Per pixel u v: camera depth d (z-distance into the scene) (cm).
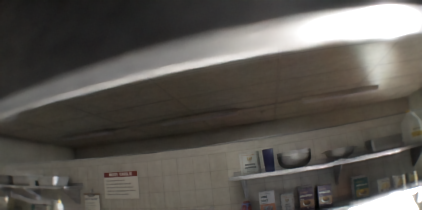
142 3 49.6
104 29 50.5
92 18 52.7
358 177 165.9
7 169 272.7
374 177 170.6
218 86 259.5
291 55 201.3
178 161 215.3
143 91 249.2
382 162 171.6
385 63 231.8
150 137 509.4
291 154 167.2
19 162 388.8
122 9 50.7
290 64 220.8
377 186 168.1
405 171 163.7
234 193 196.8
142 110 314.3
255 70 227.8
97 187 228.9
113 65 42.5
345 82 285.6
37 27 59.2
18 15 65.6
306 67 230.4
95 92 235.0
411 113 159.9
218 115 355.4
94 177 232.5
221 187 200.6
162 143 509.7
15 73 56.9
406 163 165.0
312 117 448.4
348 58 215.0
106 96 249.8
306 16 34.3
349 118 429.2
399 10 30.9
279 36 38.9
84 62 49.5
